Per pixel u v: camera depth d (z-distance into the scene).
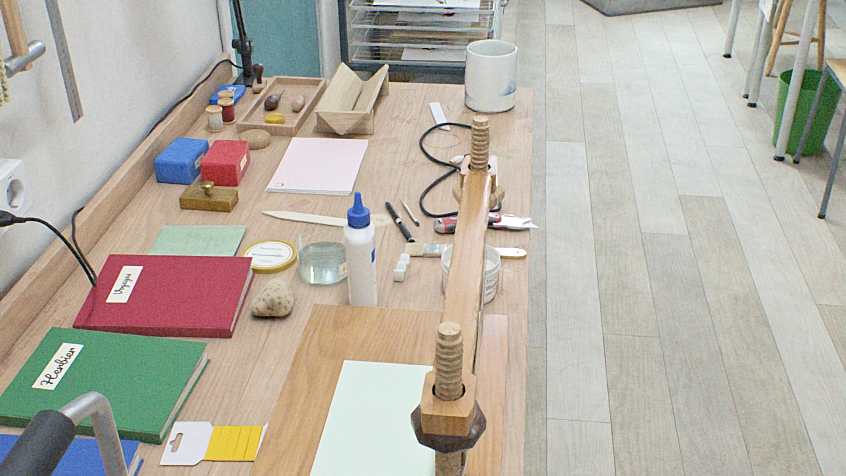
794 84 3.394
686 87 4.234
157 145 1.623
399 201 1.523
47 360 1.122
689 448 2.209
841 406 2.338
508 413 1.073
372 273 1.216
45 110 1.302
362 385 1.048
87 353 1.131
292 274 1.332
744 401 2.355
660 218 3.178
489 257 1.296
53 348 1.139
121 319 1.206
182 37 1.807
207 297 1.242
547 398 2.367
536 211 3.223
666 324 2.643
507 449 1.022
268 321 1.232
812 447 2.211
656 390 2.393
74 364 1.115
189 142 1.620
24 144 1.252
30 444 0.523
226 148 1.598
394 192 1.551
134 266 1.297
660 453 2.195
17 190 1.170
